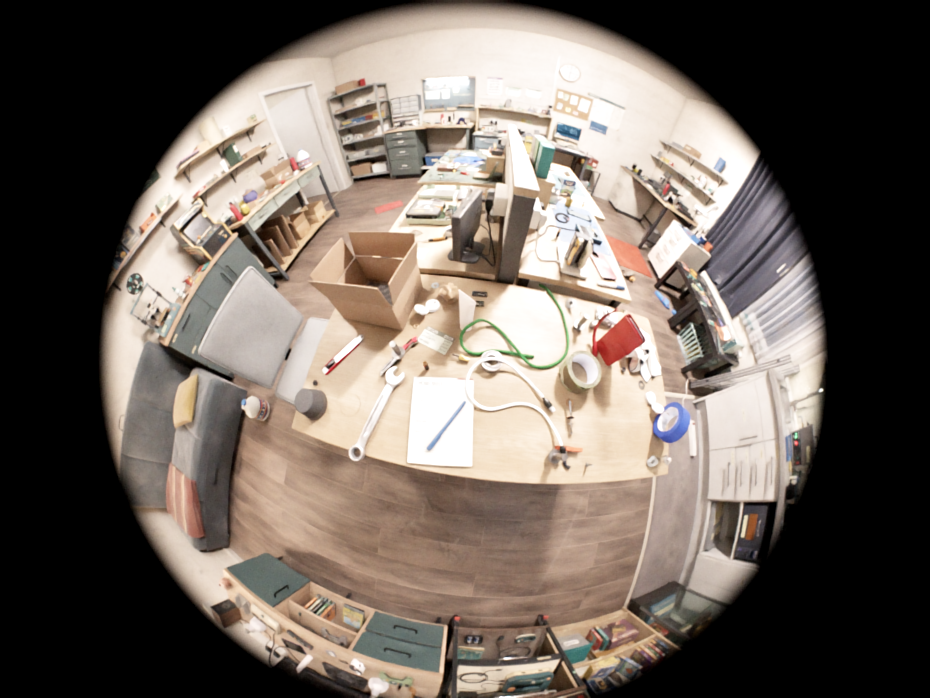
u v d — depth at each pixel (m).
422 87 1.348
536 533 0.923
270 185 1.101
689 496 0.876
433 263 0.670
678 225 1.229
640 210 2.191
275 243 1.497
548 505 0.991
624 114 1.095
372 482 1.039
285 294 1.613
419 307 0.587
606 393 0.507
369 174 2.551
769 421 0.382
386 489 1.027
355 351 0.551
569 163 2.239
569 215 0.804
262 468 0.992
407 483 1.048
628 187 1.941
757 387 0.534
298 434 1.121
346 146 2.106
